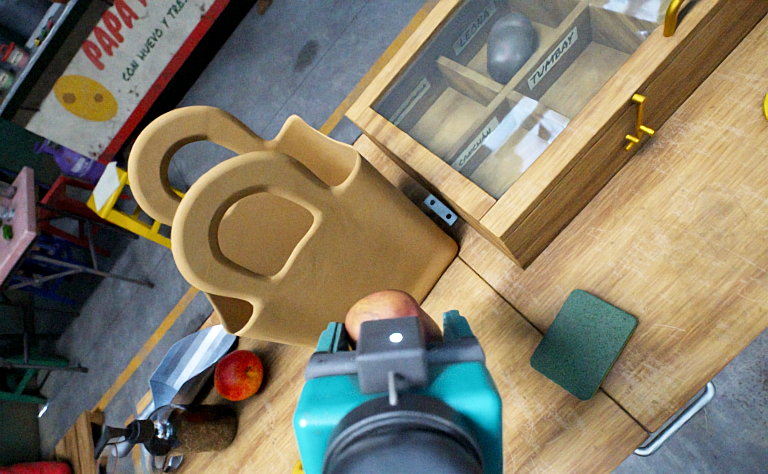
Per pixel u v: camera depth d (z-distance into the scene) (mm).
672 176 415
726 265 368
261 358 632
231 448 604
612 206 436
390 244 408
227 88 2720
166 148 326
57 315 2978
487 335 462
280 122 2257
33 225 1821
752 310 348
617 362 388
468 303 486
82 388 2455
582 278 429
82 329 2699
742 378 935
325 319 398
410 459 141
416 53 509
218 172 248
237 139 363
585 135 356
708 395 416
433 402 163
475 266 497
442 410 160
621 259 415
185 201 243
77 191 3591
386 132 484
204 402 667
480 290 483
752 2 376
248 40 2793
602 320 378
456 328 241
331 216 333
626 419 370
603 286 416
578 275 432
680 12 347
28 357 2277
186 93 3042
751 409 910
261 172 268
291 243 471
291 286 343
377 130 493
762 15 410
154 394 658
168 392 683
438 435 151
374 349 175
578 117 365
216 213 261
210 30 3199
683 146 418
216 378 572
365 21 2155
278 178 279
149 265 2502
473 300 484
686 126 423
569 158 357
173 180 2695
